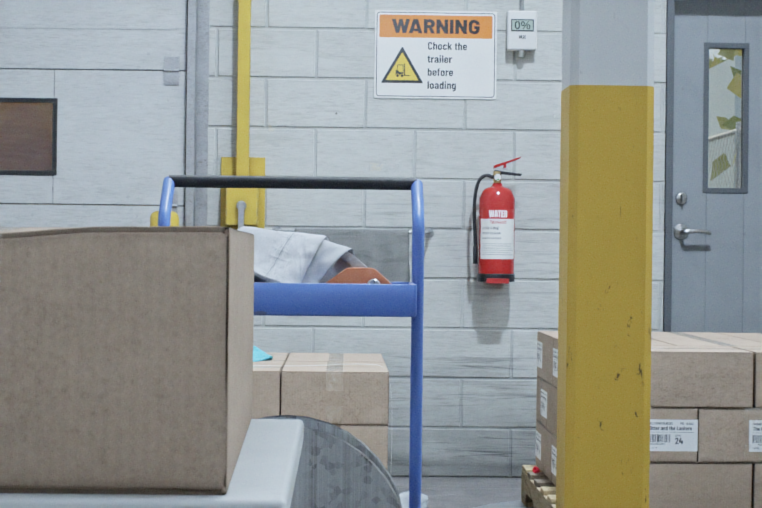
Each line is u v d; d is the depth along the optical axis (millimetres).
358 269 3341
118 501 983
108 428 995
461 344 7284
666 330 7295
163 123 7182
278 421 1440
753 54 7455
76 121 7175
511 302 7289
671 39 7293
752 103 7456
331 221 7273
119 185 7179
